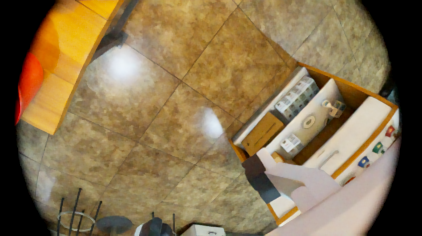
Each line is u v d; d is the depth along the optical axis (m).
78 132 1.195
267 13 1.128
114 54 1.009
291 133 1.249
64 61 0.247
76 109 1.107
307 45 1.345
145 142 1.406
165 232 0.095
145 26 0.979
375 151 0.802
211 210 2.253
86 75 1.020
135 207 1.808
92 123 1.193
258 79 1.390
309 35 1.302
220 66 1.243
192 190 1.910
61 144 1.200
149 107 1.257
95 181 1.474
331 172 0.867
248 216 2.676
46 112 0.276
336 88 1.151
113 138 1.305
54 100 0.271
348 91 1.061
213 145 1.636
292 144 1.199
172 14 0.985
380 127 0.750
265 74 1.383
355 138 0.842
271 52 1.294
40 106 0.267
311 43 1.345
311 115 1.219
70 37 0.232
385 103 0.775
